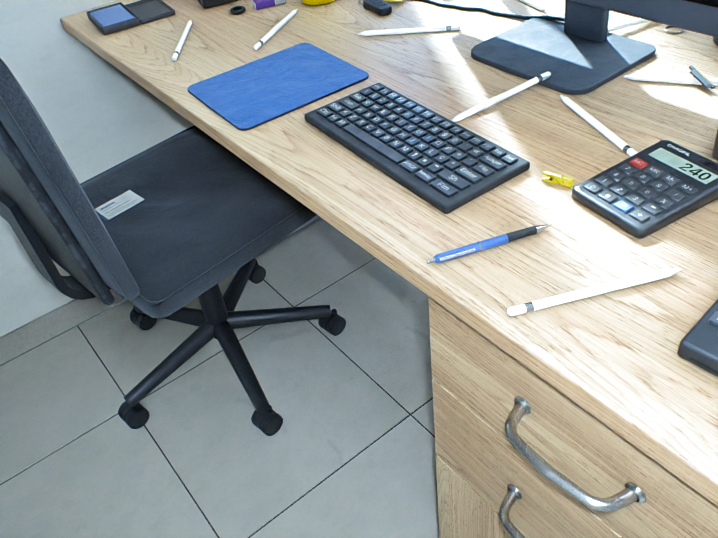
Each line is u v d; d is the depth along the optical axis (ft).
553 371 1.872
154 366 5.259
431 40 3.605
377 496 4.230
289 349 5.248
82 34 4.186
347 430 4.624
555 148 2.694
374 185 2.628
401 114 2.930
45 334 5.552
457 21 3.760
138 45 3.962
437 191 2.487
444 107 3.041
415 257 2.277
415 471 4.335
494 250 2.263
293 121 3.085
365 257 5.996
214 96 3.331
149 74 3.637
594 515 2.204
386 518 4.114
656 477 1.844
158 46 3.922
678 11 2.728
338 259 6.013
